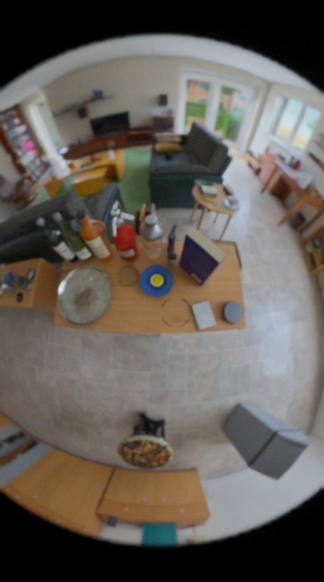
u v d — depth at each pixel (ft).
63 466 1.601
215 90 2.766
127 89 2.976
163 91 3.361
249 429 2.105
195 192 3.428
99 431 3.057
